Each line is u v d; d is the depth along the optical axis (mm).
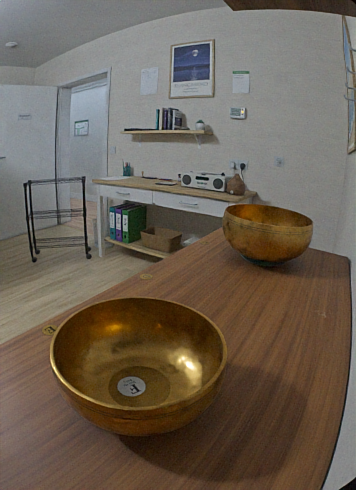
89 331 338
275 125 1871
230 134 2103
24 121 2854
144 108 2485
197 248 810
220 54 1904
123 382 301
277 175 1983
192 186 2069
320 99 1593
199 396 206
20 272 2284
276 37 1584
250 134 2009
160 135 2474
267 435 236
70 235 3322
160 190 2115
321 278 628
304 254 787
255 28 1644
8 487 136
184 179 2087
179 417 199
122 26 2237
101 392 282
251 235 630
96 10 1777
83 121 4915
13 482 145
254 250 642
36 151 3138
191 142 2321
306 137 1760
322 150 1717
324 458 182
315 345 388
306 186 1872
